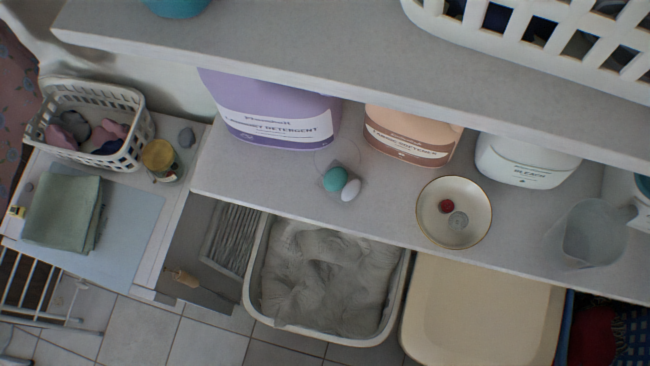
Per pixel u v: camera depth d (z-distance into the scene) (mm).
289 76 292
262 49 293
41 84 954
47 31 836
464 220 595
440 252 592
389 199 616
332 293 1144
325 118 562
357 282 1146
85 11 310
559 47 252
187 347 1557
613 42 230
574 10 220
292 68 288
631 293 566
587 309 1181
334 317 1120
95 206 942
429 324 990
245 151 643
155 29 302
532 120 273
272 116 548
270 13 303
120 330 1578
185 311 1597
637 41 221
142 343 1563
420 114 292
